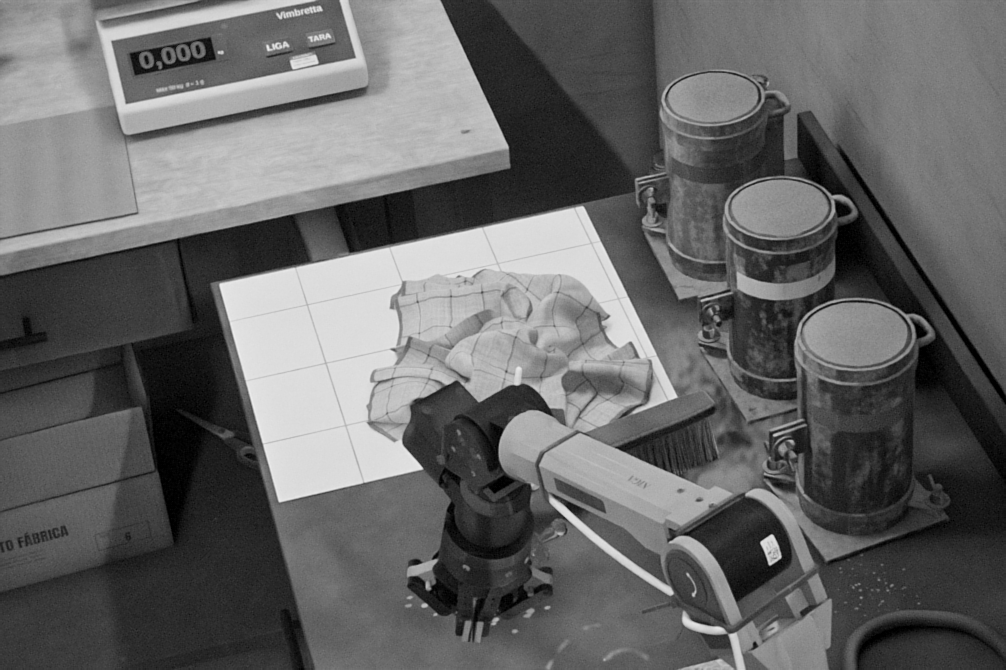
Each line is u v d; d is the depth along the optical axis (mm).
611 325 2619
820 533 2342
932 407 2478
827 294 2441
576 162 3706
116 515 3269
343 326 2655
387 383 2542
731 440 2463
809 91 2901
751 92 2575
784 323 2436
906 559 2313
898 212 2673
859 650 2217
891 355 2224
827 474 2300
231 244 3640
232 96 2856
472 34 3528
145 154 2839
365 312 2671
